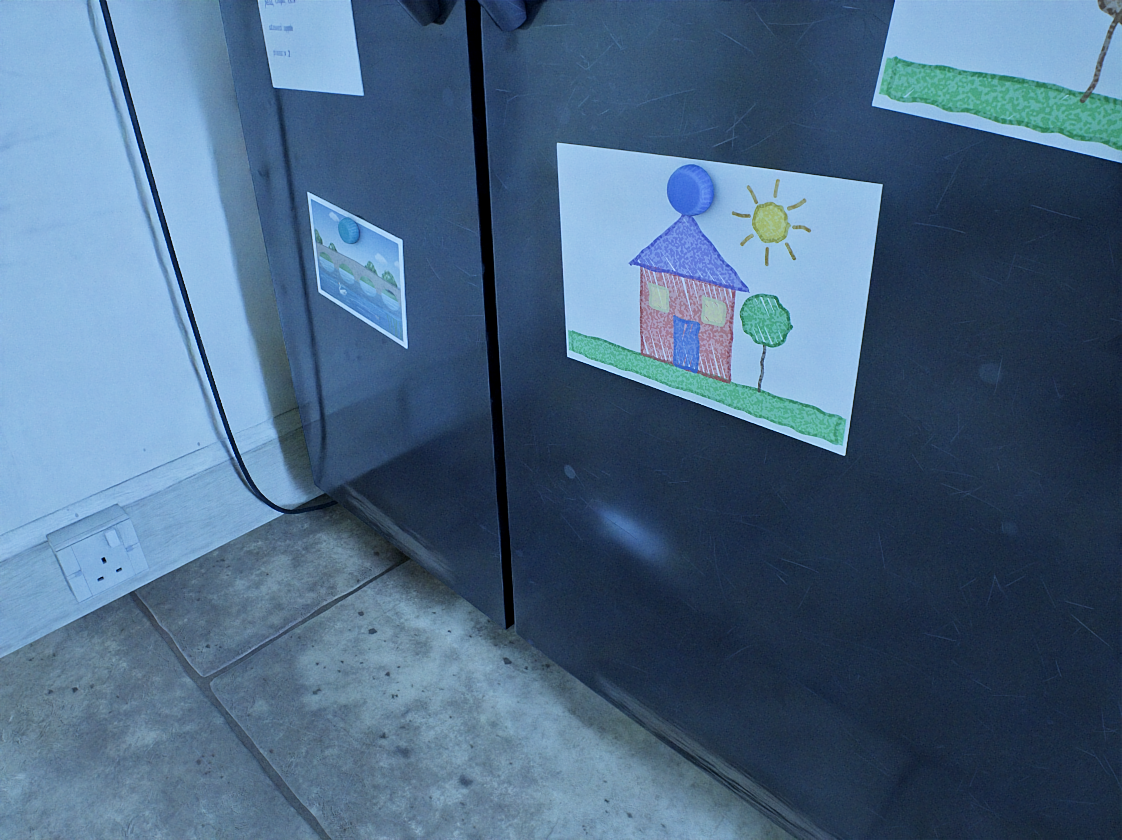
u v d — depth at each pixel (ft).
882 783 1.645
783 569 1.618
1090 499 1.128
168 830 2.317
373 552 3.427
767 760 1.890
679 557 1.835
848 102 1.162
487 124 1.735
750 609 1.732
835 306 1.306
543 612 2.371
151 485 3.138
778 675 1.749
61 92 2.468
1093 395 1.073
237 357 3.275
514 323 1.936
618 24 1.394
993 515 1.247
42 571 2.916
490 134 1.739
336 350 2.681
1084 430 1.099
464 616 3.093
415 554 2.858
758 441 1.537
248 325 3.261
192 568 3.345
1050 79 0.963
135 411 3.031
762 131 1.280
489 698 2.749
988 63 1.007
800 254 1.315
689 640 1.926
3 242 2.498
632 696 2.203
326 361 2.769
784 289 1.363
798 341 1.383
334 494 3.191
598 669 2.275
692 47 1.310
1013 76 0.992
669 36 1.332
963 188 1.094
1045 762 1.342
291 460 3.597
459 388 2.224
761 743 1.881
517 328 1.935
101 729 2.631
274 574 3.310
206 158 2.892
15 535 2.820
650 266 1.557
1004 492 1.220
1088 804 1.310
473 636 3.002
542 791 2.435
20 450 2.761
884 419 1.324
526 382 1.993
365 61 1.957
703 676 1.941
